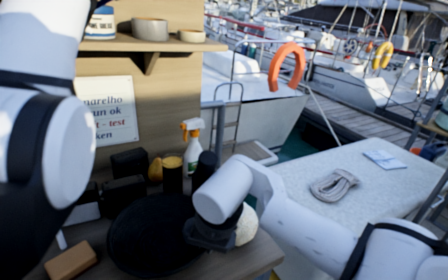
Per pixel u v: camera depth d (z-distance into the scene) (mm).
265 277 699
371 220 1139
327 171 1452
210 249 533
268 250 651
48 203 146
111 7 577
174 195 710
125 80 769
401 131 3657
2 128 132
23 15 196
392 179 1446
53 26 209
